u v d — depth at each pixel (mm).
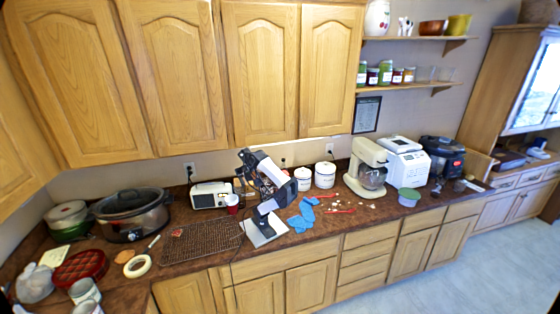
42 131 948
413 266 1777
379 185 1510
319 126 1331
